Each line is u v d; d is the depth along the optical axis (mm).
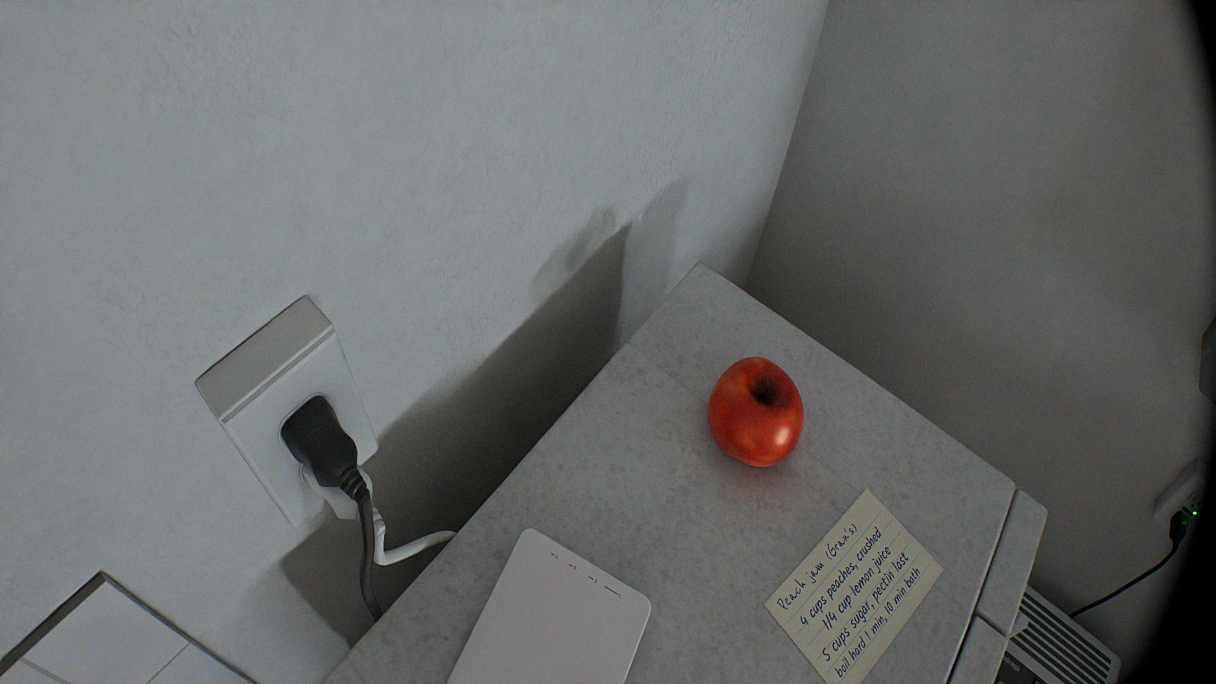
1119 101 636
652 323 561
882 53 834
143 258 263
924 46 787
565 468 479
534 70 416
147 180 249
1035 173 753
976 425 1005
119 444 293
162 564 351
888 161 907
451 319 476
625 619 382
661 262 793
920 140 854
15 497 257
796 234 1102
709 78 647
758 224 1107
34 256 224
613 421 502
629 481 471
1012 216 803
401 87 335
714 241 937
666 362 536
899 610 405
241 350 324
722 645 399
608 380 526
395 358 443
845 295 1087
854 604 409
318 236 337
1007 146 766
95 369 266
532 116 438
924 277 953
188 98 248
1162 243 660
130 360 279
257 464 329
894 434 488
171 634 372
